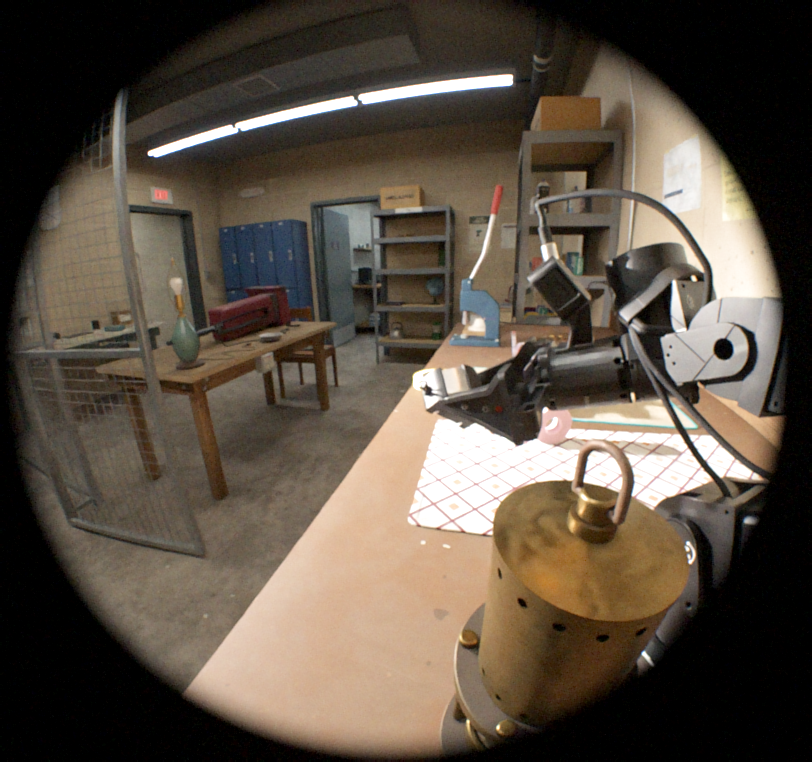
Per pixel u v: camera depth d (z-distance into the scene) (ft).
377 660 0.817
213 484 5.833
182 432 8.528
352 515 1.378
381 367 13.770
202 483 6.408
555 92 9.215
